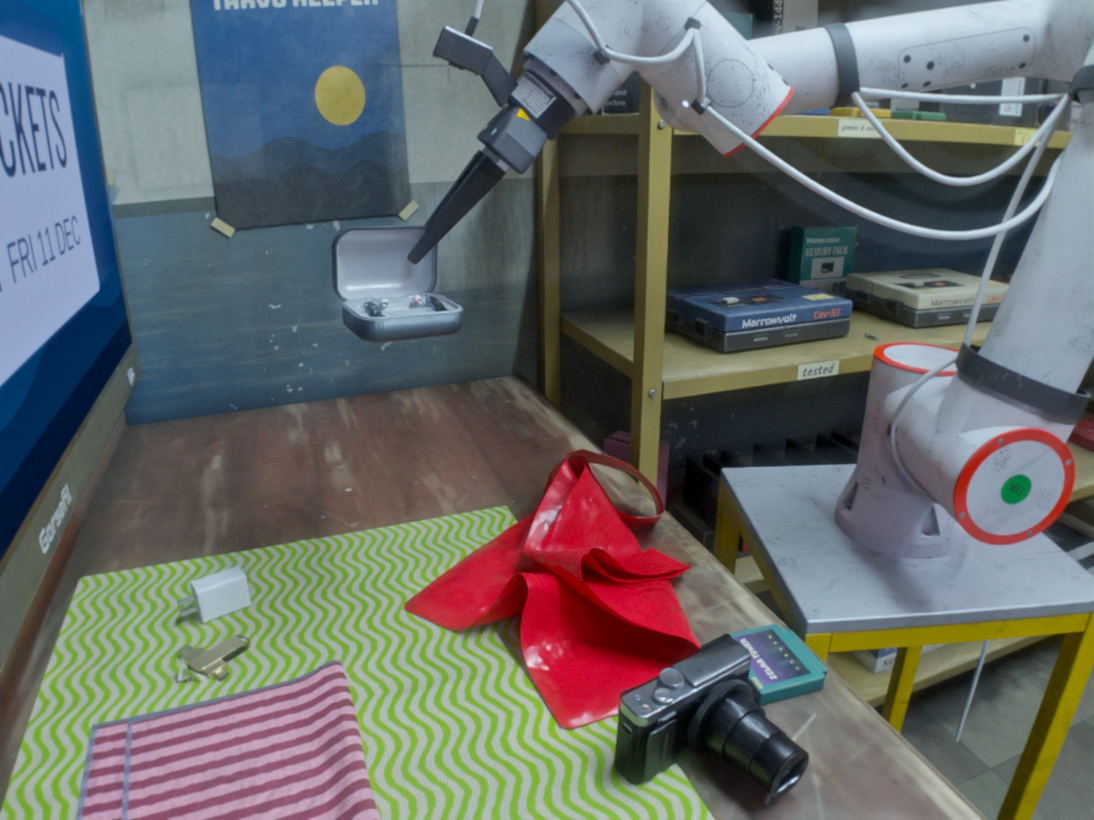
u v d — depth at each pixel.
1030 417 0.597
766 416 1.586
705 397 1.513
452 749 0.534
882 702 1.409
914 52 0.637
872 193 1.486
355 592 0.723
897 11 1.362
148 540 0.816
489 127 0.611
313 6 1.034
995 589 0.728
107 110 0.990
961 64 0.642
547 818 0.477
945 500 0.643
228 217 1.095
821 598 0.728
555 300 1.290
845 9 1.324
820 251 1.389
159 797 0.483
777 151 1.378
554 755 0.528
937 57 0.638
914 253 1.578
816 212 1.454
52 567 0.719
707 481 1.233
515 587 0.644
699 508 1.270
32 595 0.284
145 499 0.909
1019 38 0.626
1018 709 1.501
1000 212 1.629
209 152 1.058
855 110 0.980
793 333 1.112
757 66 0.564
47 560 0.308
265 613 0.690
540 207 1.238
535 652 0.621
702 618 0.679
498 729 0.553
